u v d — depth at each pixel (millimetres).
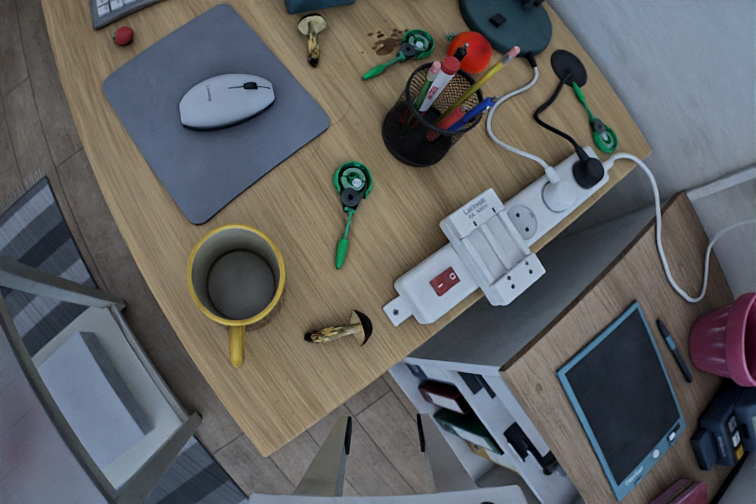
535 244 554
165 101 437
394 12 553
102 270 1008
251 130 464
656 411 570
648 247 619
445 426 1112
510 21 585
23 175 948
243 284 430
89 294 745
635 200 808
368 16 539
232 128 458
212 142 448
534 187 526
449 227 459
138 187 418
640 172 761
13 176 934
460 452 1163
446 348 787
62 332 829
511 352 571
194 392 1040
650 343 583
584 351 544
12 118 946
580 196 545
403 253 499
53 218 968
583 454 527
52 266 950
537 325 601
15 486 303
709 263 667
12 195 928
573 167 547
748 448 554
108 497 356
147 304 1038
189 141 440
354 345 465
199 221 431
